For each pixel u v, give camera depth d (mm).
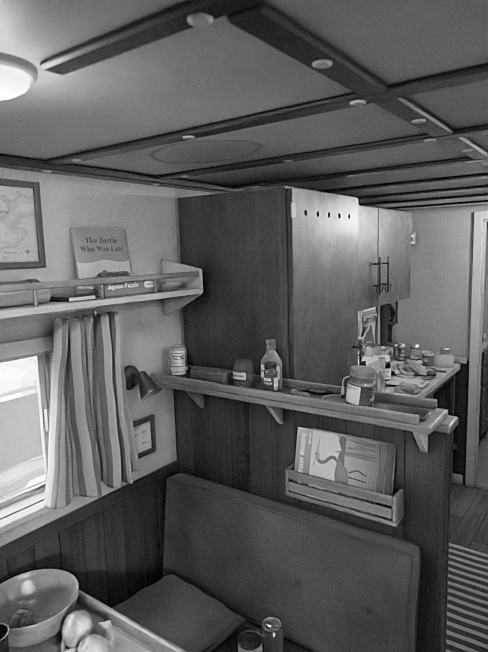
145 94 870
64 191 1548
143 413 1866
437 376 3284
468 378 3632
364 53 716
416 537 1481
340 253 1983
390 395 1519
